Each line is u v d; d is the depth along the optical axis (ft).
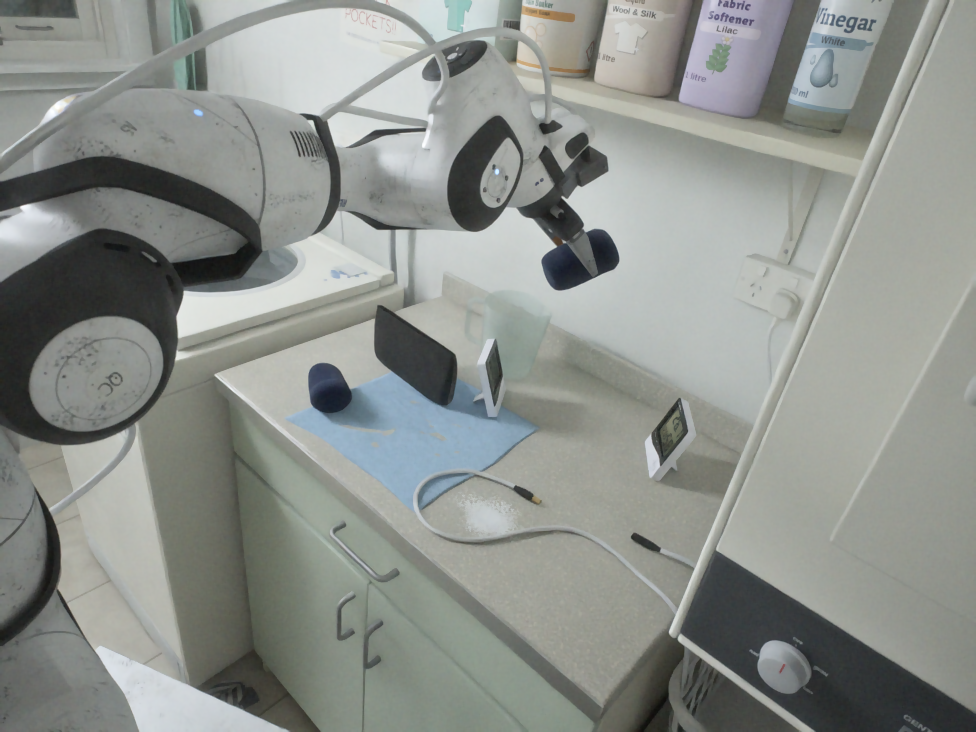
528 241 4.420
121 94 1.275
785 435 1.671
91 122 1.206
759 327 3.520
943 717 1.623
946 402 1.301
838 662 1.773
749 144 2.508
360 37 4.890
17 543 1.353
